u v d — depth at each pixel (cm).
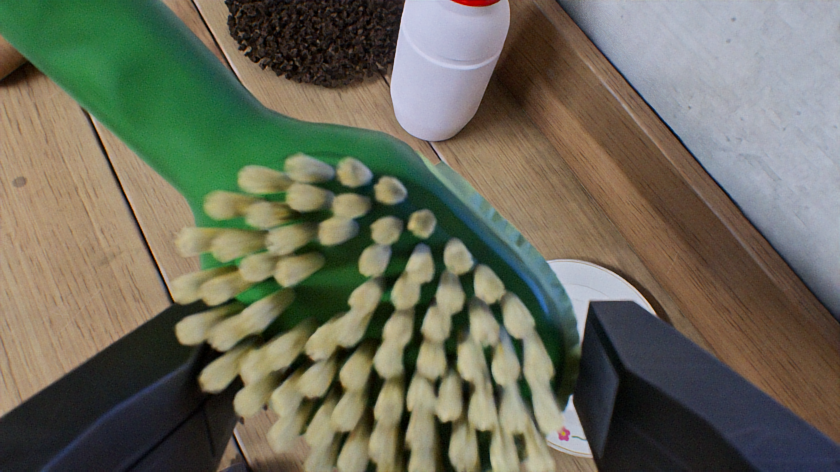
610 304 9.8
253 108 10.6
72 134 38.5
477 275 8.8
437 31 33.1
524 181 43.6
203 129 10.1
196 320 8.1
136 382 7.7
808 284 33.7
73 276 34.2
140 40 10.0
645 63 37.0
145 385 7.6
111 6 10.1
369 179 9.5
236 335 8.3
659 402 7.8
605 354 9.0
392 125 43.8
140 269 35.1
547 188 43.7
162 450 8.1
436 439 8.9
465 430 8.5
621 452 8.7
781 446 6.7
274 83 43.6
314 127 10.4
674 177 35.7
